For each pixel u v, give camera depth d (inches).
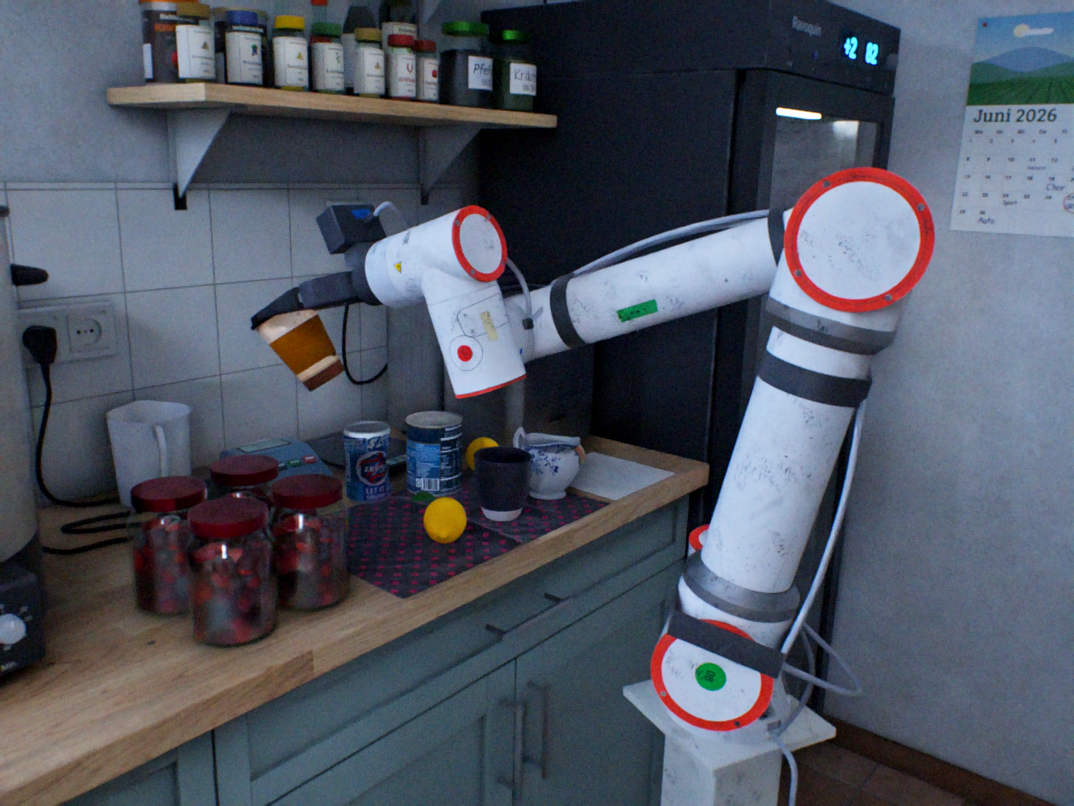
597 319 39.62
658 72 62.31
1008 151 73.57
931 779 86.66
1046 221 72.77
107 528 49.67
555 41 66.92
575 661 58.02
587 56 65.44
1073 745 78.57
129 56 52.11
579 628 57.10
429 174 70.38
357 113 53.79
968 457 79.78
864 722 90.46
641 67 62.88
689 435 65.72
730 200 61.00
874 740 89.62
